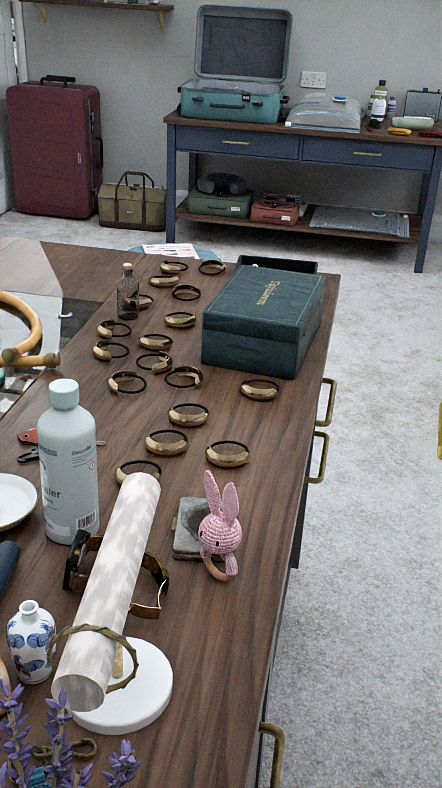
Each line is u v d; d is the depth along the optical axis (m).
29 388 1.184
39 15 4.672
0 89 4.699
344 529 2.341
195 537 0.872
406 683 1.852
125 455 1.037
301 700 1.795
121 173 5.030
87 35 4.671
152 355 1.283
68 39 4.704
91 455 0.836
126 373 1.219
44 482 0.844
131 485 0.724
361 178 4.750
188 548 0.857
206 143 4.224
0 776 0.367
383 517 2.401
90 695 0.541
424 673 1.881
